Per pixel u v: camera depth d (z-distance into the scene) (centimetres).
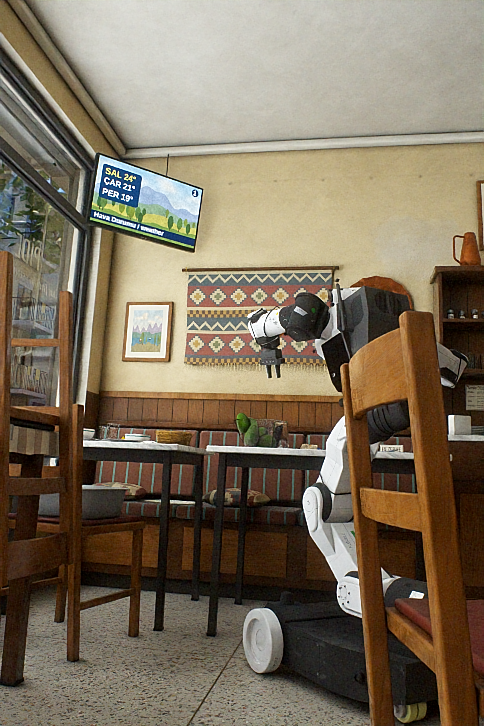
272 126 376.8
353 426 103.9
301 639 184.8
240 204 394.7
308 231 382.9
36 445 174.6
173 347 383.7
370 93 338.9
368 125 370.7
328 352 210.0
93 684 176.9
